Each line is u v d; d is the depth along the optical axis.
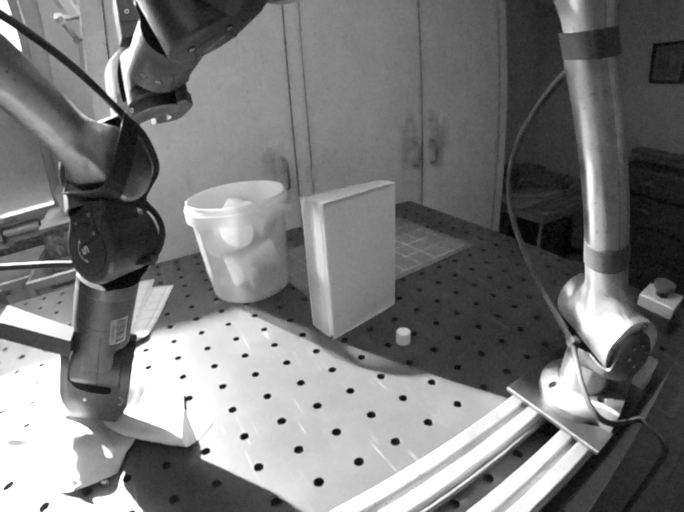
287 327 0.639
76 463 0.348
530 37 2.381
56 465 0.365
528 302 0.652
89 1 0.726
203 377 0.528
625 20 1.817
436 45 1.284
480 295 0.690
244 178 1.108
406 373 0.515
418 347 0.566
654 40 1.719
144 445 0.408
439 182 1.515
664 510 0.923
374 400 0.472
